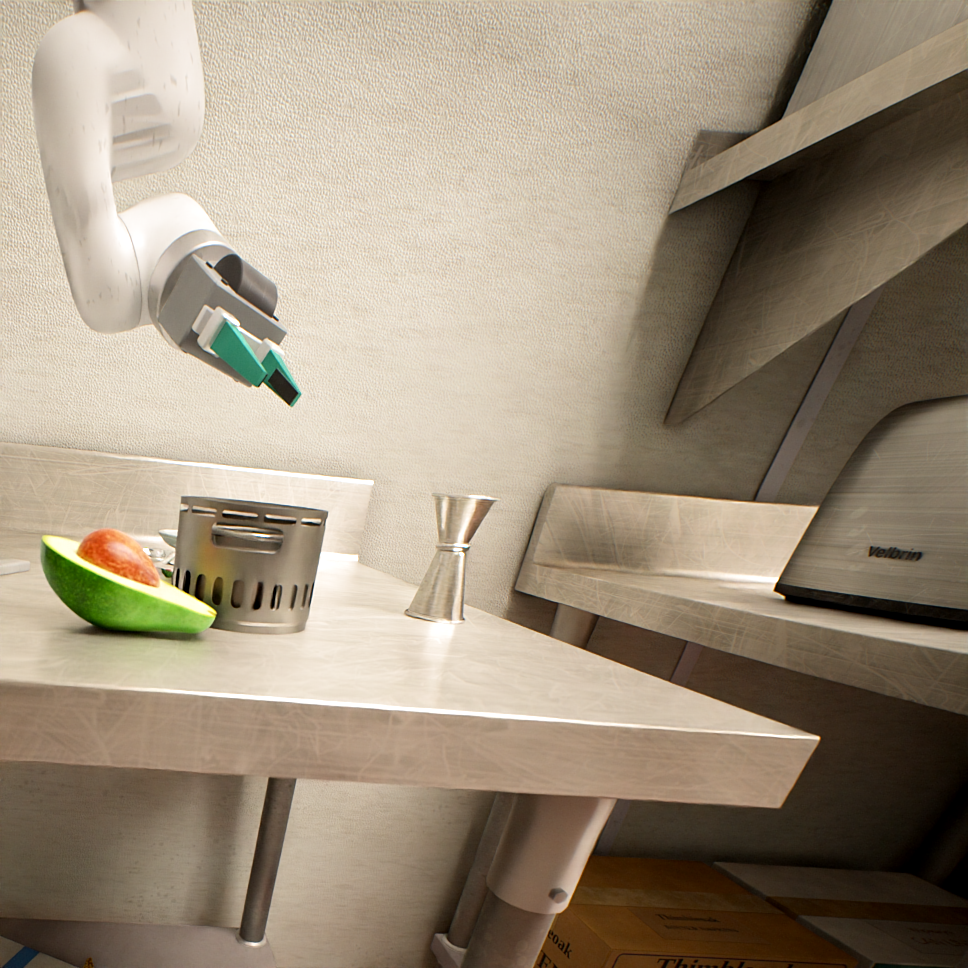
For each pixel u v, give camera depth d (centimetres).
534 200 80.7
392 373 87.4
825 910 102.2
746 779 34.1
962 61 56.3
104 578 36.5
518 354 87.3
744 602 71.2
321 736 31.8
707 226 82.9
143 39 45.8
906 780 118.7
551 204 80.9
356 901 123.7
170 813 113.7
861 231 71.0
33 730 30.9
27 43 72.6
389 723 31.7
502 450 92.1
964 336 90.0
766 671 108.4
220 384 86.8
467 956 47.9
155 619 38.3
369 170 78.5
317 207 79.6
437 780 33.2
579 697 36.3
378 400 88.6
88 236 50.2
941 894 110.6
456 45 74.7
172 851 116.9
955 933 99.9
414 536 96.4
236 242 80.6
